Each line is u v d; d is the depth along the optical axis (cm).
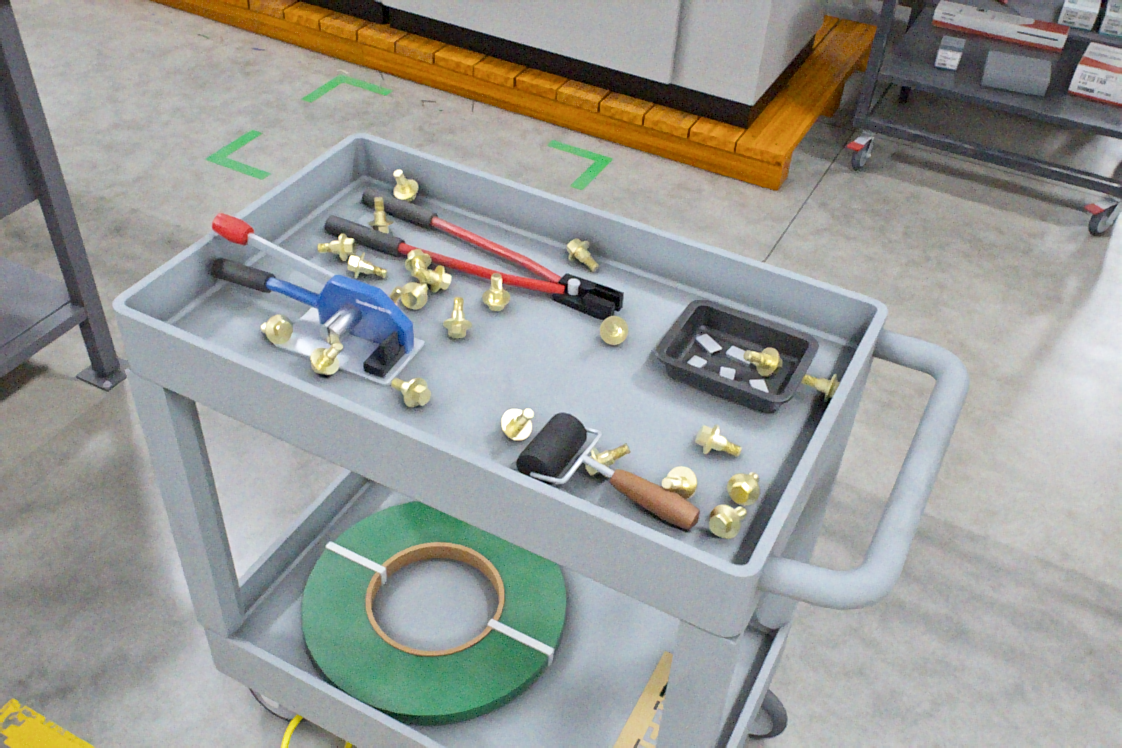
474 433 115.1
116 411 225.0
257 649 153.1
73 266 212.3
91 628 185.5
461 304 126.7
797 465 113.7
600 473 111.5
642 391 121.3
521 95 324.5
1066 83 292.5
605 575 103.1
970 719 180.1
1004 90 287.9
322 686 149.1
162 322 116.4
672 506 105.0
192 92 329.2
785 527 102.1
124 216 278.2
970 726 179.1
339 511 180.6
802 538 146.3
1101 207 283.5
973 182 310.4
